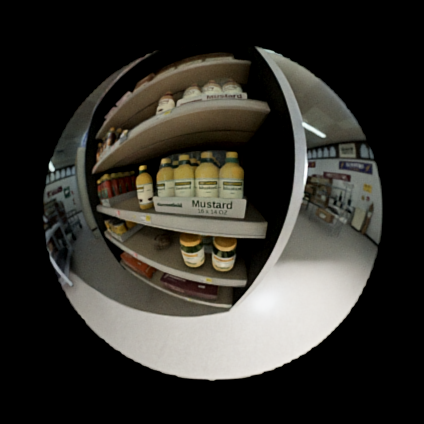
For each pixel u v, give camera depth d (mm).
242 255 407
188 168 228
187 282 471
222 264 292
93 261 454
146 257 357
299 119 58
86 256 424
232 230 223
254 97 154
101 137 235
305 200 4052
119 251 609
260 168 266
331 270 360
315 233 1150
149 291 506
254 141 293
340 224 1139
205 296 424
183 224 242
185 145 438
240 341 169
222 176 216
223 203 227
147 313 304
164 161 233
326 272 392
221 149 533
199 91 133
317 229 1255
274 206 180
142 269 492
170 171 243
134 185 541
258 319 314
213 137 342
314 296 260
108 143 220
